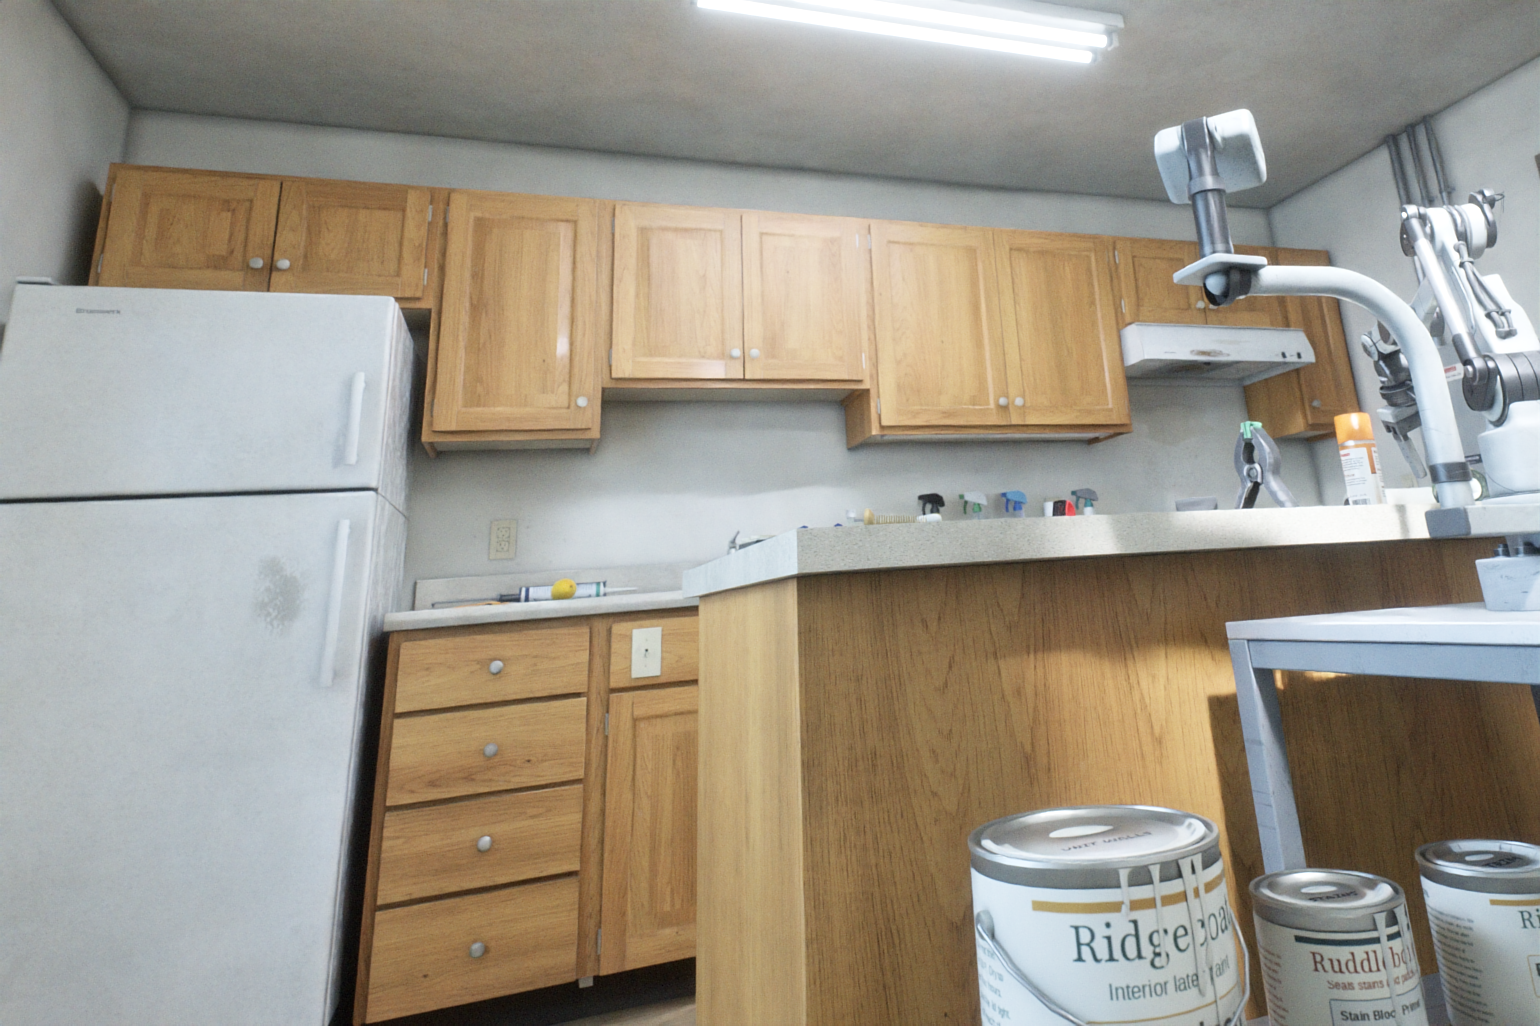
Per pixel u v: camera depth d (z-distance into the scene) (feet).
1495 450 3.121
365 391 7.786
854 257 11.113
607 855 7.782
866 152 12.034
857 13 8.961
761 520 10.957
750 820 3.596
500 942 7.400
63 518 6.936
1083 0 9.266
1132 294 12.311
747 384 10.324
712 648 4.516
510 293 9.707
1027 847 2.190
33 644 6.692
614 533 10.394
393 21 8.885
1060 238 12.178
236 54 9.232
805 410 11.497
